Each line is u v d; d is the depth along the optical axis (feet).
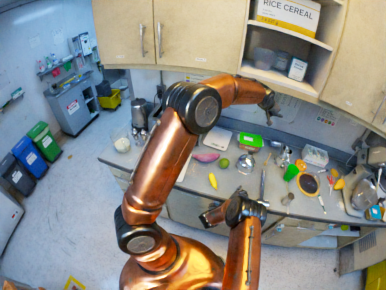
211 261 1.391
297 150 3.628
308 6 1.281
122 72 11.777
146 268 1.236
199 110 0.893
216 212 1.760
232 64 2.034
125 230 0.989
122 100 11.055
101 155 3.368
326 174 3.066
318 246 3.869
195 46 2.006
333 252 3.839
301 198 2.675
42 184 5.746
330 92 1.694
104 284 3.445
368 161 2.037
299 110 3.114
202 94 0.862
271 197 2.735
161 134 0.939
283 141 3.757
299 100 2.954
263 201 2.498
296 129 3.465
